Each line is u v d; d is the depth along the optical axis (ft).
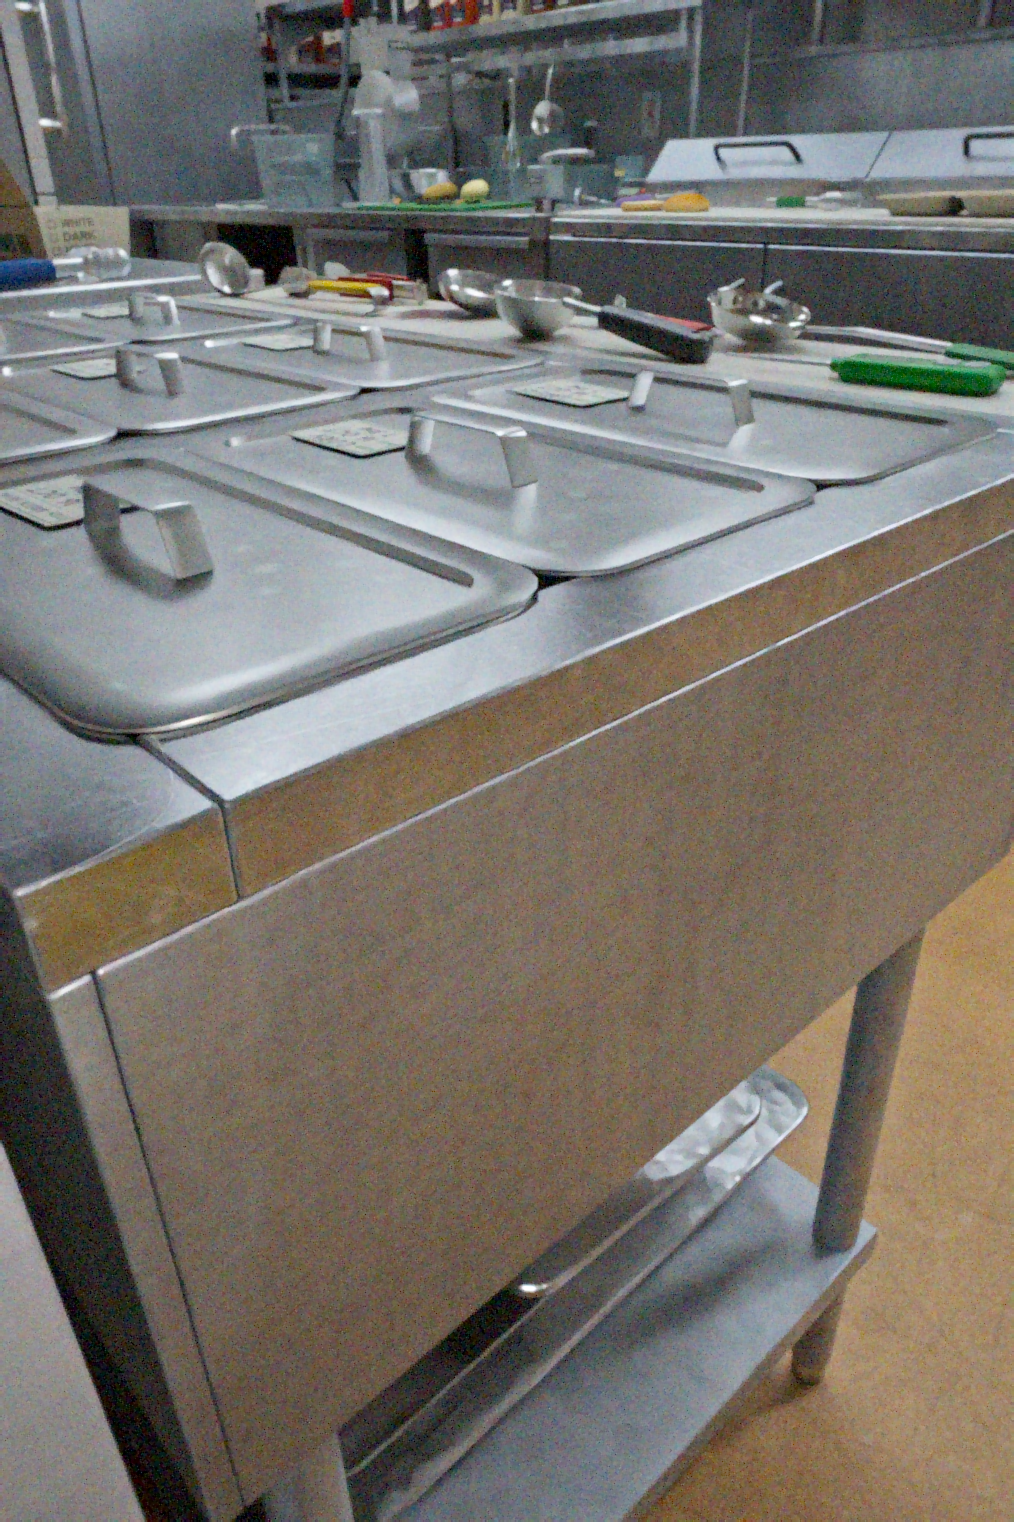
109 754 0.931
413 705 1.000
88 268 4.317
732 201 8.026
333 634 1.160
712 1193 2.776
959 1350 3.350
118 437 2.210
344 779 0.930
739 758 1.383
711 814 1.385
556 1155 1.430
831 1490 3.009
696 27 8.541
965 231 5.860
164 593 1.287
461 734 1.010
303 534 1.479
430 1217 1.274
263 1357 1.148
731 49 20.946
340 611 1.219
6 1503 0.646
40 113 13.962
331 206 11.501
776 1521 2.945
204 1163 0.982
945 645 1.698
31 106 6.018
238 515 1.568
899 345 6.346
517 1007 1.239
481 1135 1.285
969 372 2.165
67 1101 0.898
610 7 8.990
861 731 1.602
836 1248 2.922
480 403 2.182
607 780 1.199
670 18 9.136
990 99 8.000
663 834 1.322
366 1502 2.156
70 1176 1.056
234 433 1.995
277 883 0.925
